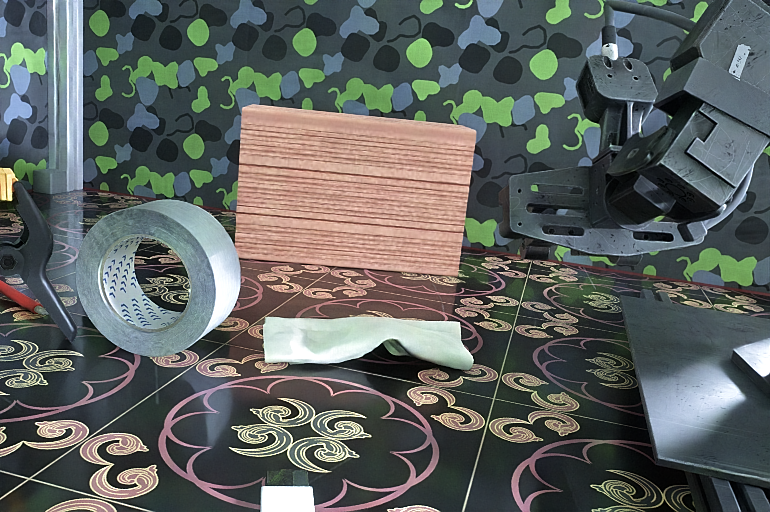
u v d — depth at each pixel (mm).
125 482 407
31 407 481
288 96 1126
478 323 752
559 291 912
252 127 869
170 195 1217
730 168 401
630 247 517
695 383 548
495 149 1059
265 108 902
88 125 1231
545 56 1014
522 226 507
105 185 1247
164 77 1175
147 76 1183
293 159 882
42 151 1203
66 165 1213
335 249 912
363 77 1089
